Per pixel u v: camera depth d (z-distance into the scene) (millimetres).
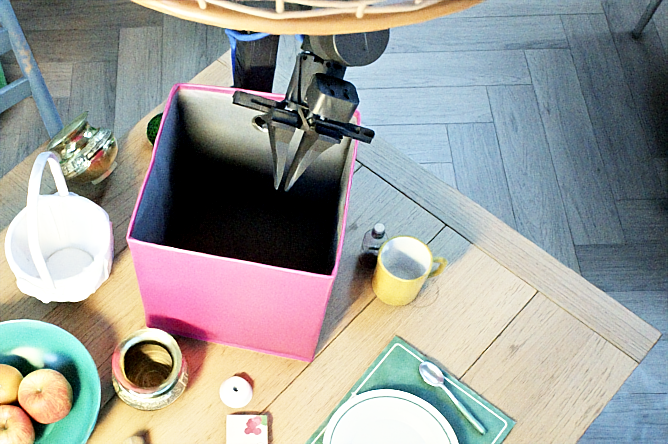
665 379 2009
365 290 1322
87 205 1285
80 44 2610
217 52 2571
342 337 1285
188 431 1222
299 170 946
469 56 2524
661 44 2519
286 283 1059
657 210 2238
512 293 1310
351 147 1149
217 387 1253
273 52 1206
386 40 841
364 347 1275
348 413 1203
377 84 2486
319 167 1279
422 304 1307
